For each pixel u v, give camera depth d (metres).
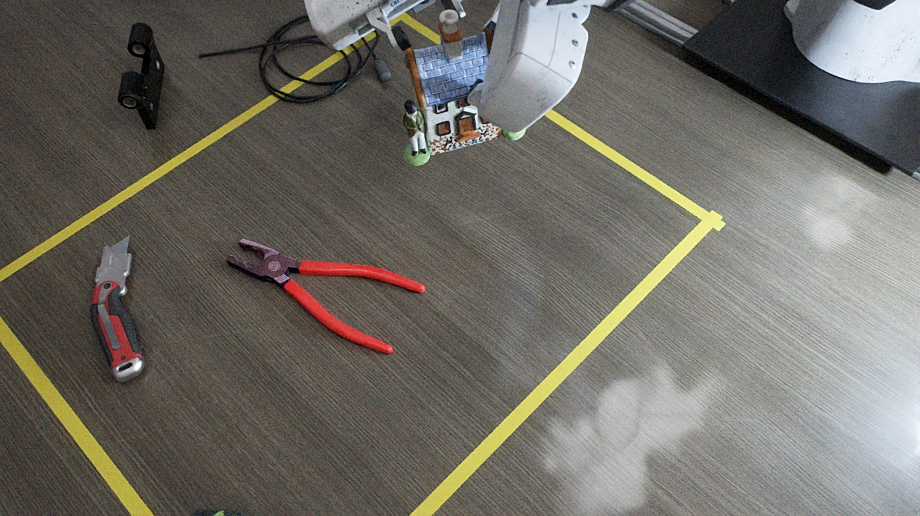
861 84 0.862
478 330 0.720
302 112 0.886
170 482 0.642
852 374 0.689
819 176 0.821
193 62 0.937
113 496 0.636
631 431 0.662
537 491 0.633
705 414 0.670
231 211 0.805
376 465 0.648
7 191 0.824
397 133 0.865
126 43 0.959
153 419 0.674
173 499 0.634
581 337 0.714
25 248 0.781
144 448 0.659
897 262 0.757
